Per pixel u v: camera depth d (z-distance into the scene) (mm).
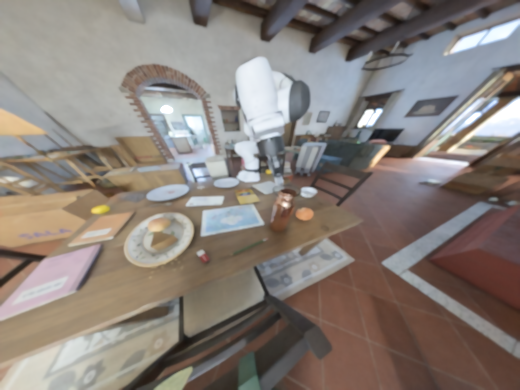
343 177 2780
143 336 669
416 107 3936
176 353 335
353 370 573
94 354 617
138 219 601
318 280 909
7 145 1894
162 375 567
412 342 646
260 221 577
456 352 616
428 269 975
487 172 2076
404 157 4520
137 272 378
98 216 625
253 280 569
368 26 2998
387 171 3123
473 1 2145
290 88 281
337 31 2766
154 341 653
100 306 306
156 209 675
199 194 824
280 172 323
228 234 510
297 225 553
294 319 225
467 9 2231
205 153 5671
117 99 2822
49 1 1895
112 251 444
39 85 2357
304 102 292
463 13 2308
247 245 461
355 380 550
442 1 2417
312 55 3529
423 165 3568
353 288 866
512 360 594
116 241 484
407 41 3540
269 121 227
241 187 915
